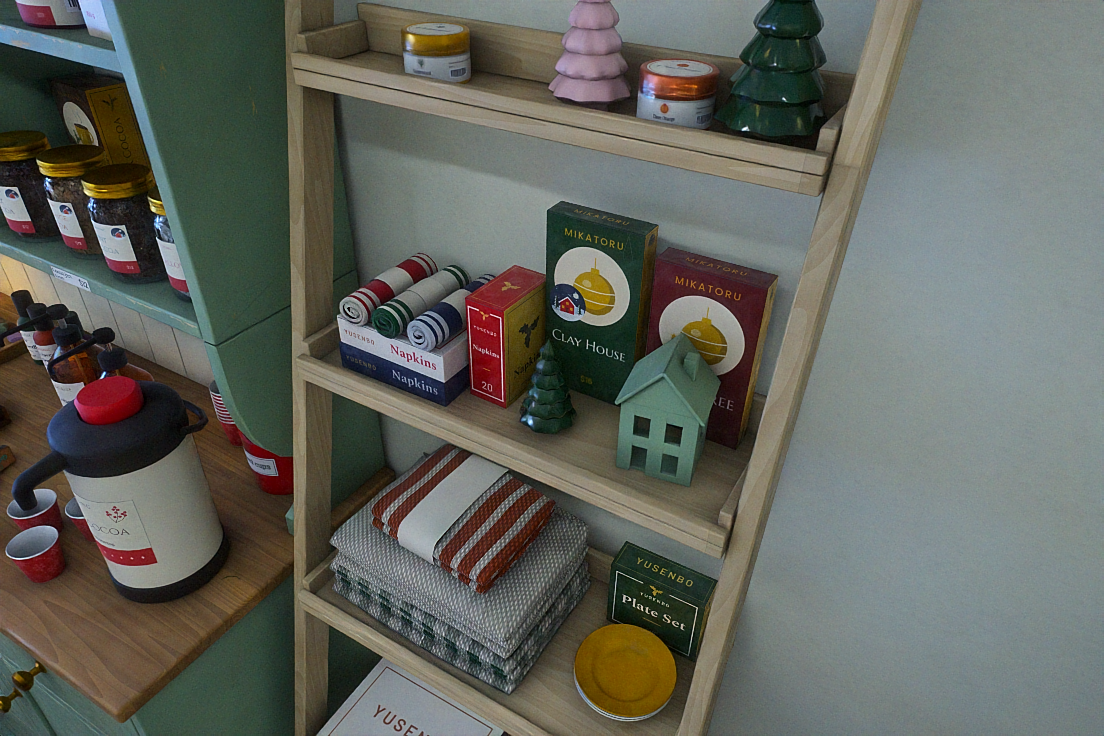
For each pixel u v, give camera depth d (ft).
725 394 2.491
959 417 2.356
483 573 2.865
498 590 2.956
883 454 2.553
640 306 2.509
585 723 2.955
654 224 2.425
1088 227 1.945
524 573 3.028
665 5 2.212
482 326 2.603
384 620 3.269
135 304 3.035
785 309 2.479
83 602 3.343
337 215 3.207
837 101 2.000
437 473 3.286
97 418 2.908
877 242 2.225
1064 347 2.108
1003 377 2.230
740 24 2.132
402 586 3.095
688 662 3.179
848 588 2.910
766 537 2.999
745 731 3.664
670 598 3.053
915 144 2.051
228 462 4.079
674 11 2.207
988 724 2.881
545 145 2.649
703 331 2.417
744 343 2.360
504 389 2.697
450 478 3.232
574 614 3.361
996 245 2.070
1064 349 2.111
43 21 2.530
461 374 2.772
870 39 1.695
